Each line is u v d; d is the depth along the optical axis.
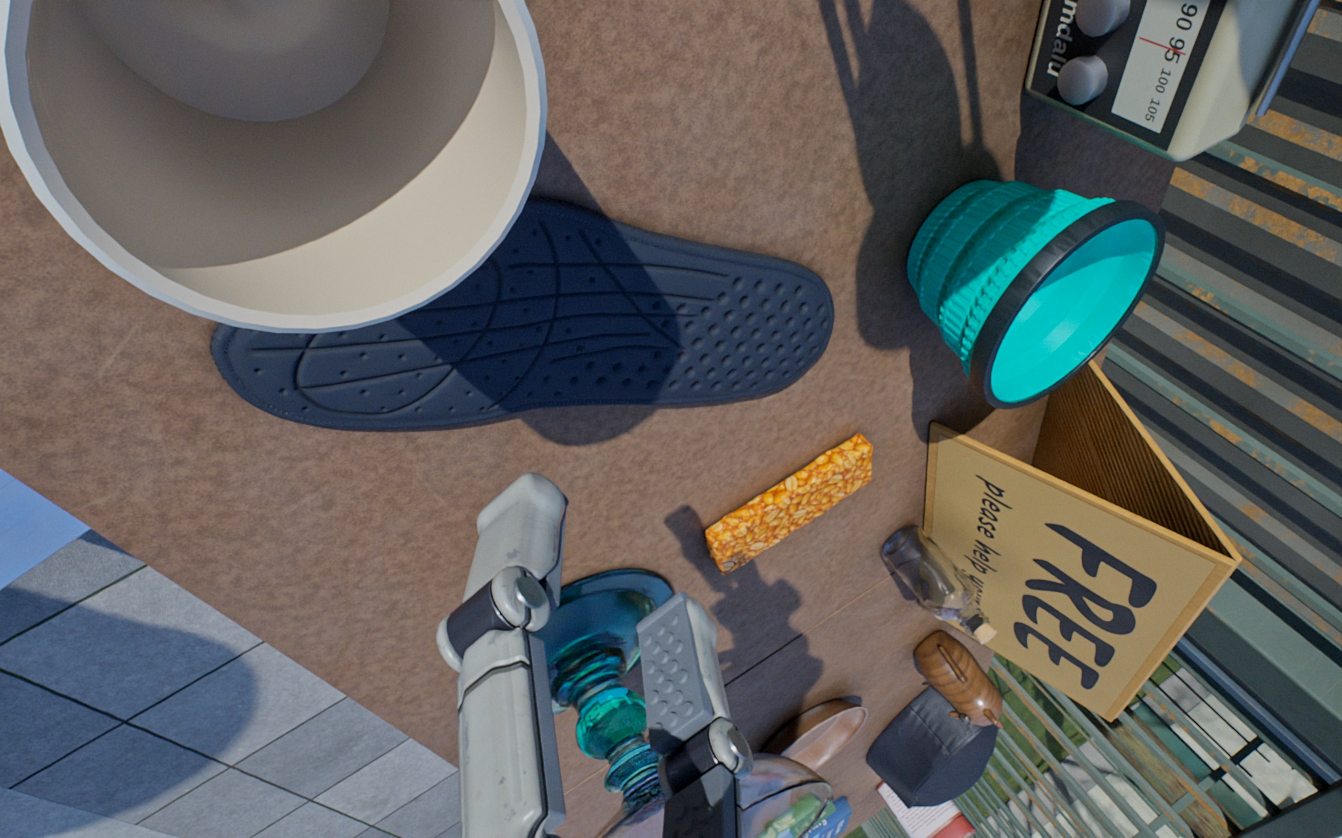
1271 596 0.705
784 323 0.356
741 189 0.305
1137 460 0.492
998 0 0.310
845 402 0.448
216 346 0.232
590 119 0.253
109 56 0.171
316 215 0.171
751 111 0.283
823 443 0.465
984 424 0.567
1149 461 0.478
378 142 0.187
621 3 0.234
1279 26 0.272
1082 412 0.547
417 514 0.328
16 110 0.102
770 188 0.312
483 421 0.313
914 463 0.548
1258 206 1.600
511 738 0.108
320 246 0.162
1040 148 0.388
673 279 0.306
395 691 0.402
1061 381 0.388
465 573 0.369
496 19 0.134
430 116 0.178
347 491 0.300
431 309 0.261
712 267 0.313
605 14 0.233
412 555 0.342
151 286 0.124
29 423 0.224
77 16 0.163
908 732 1.004
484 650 0.121
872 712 0.939
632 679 0.537
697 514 0.443
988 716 0.781
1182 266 1.818
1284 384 1.751
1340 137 1.404
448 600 0.376
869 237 0.364
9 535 0.400
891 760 1.029
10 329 0.206
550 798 0.102
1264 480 1.910
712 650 0.173
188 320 0.228
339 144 0.192
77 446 0.235
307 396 0.258
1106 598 0.525
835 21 0.277
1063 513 0.488
